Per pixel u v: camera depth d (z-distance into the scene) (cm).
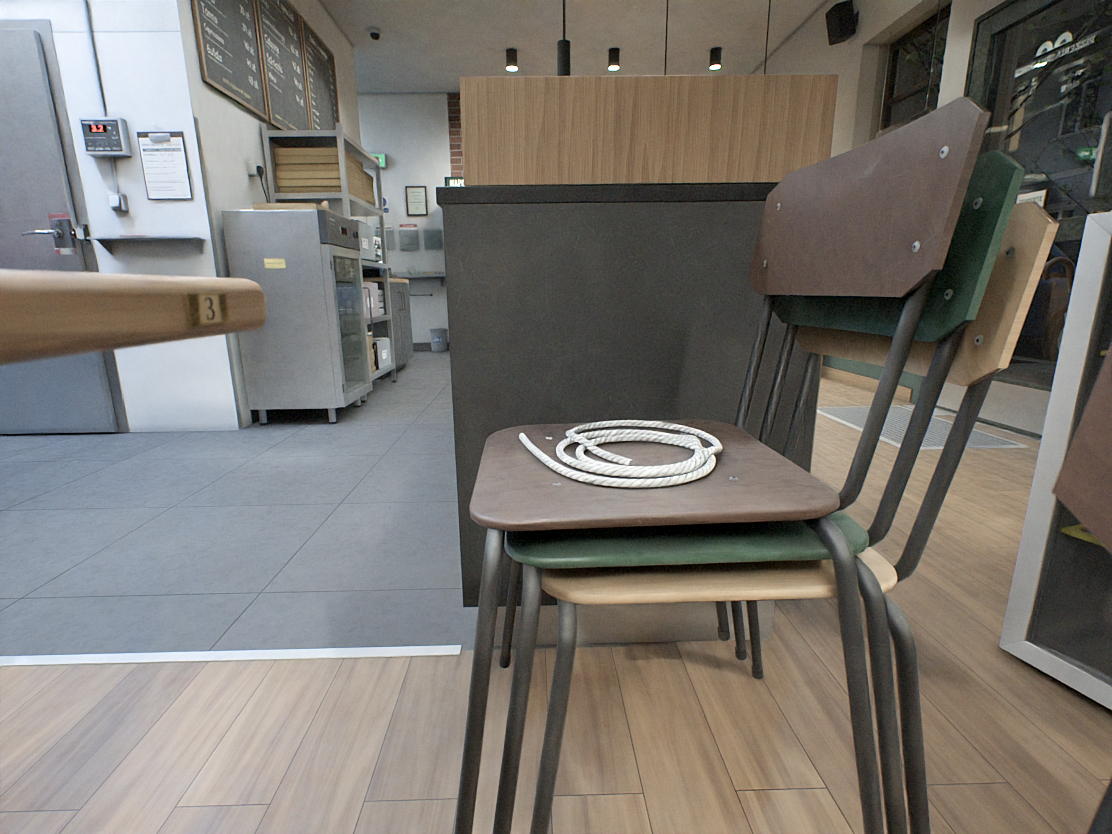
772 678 106.7
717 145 94.6
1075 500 19.1
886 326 61.2
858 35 404.4
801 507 53.5
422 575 147.2
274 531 175.7
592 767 87.4
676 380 104.0
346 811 80.5
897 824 56.3
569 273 99.0
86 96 266.9
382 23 475.3
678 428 82.6
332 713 99.4
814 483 59.9
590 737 93.3
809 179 73.9
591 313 100.8
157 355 296.5
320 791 83.8
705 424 86.6
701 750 90.3
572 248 98.0
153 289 21.9
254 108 326.6
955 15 312.5
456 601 134.7
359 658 114.2
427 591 139.3
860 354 72.6
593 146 94.2
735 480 61.3
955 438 54.8
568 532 59.2
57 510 195.4
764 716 97.3
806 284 71.6
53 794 83.9
